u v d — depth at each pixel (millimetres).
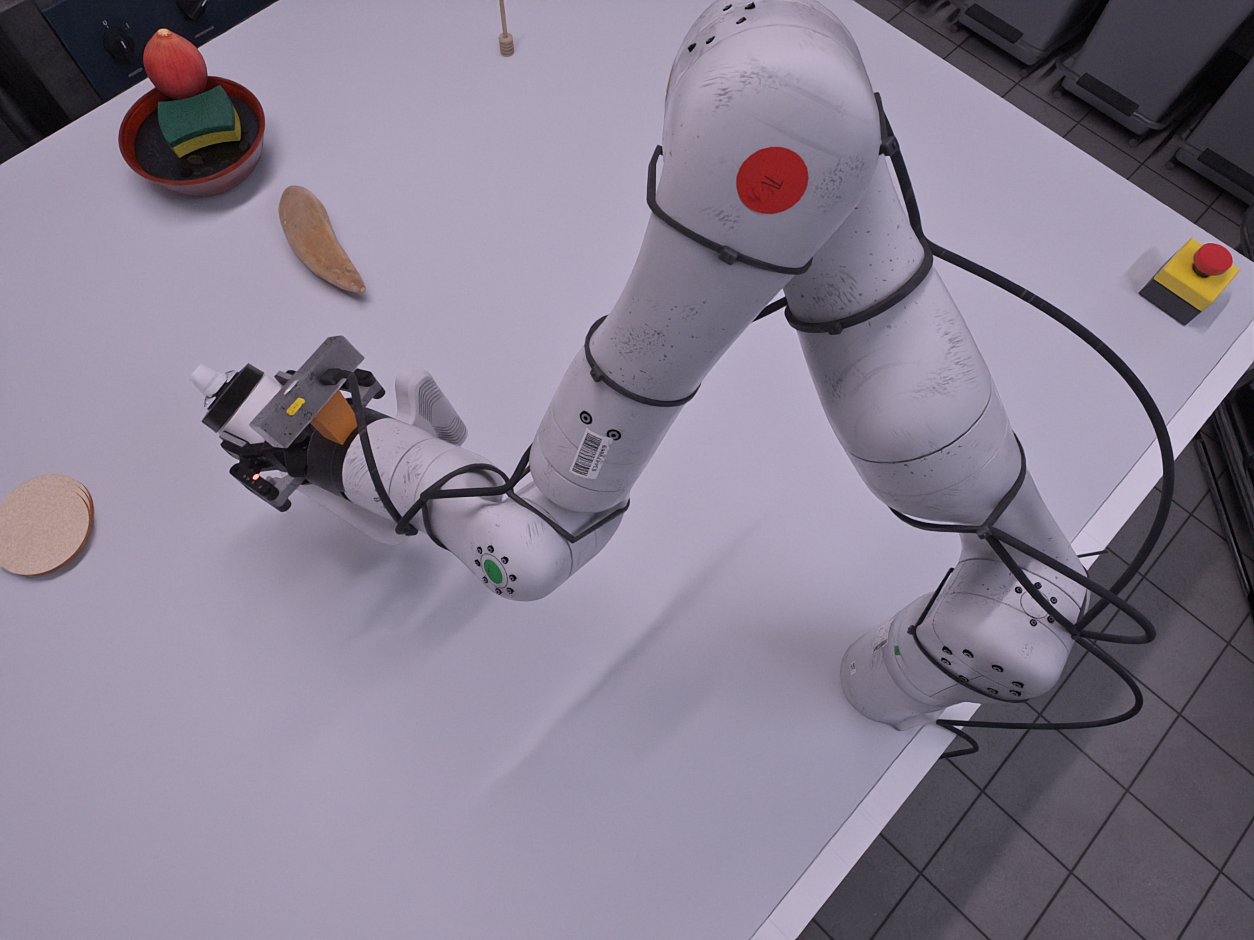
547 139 1155
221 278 1055
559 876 801
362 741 844
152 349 1013
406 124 1160
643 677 875
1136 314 1066
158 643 877
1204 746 1672
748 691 872
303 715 853
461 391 1001
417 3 1251
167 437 969
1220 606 1784
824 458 978
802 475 969
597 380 440
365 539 927
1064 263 1094
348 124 1157
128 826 809
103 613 888
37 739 838
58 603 891
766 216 351
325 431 632
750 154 333
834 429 491
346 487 645
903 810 1612
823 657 888
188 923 779
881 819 830
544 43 1226
